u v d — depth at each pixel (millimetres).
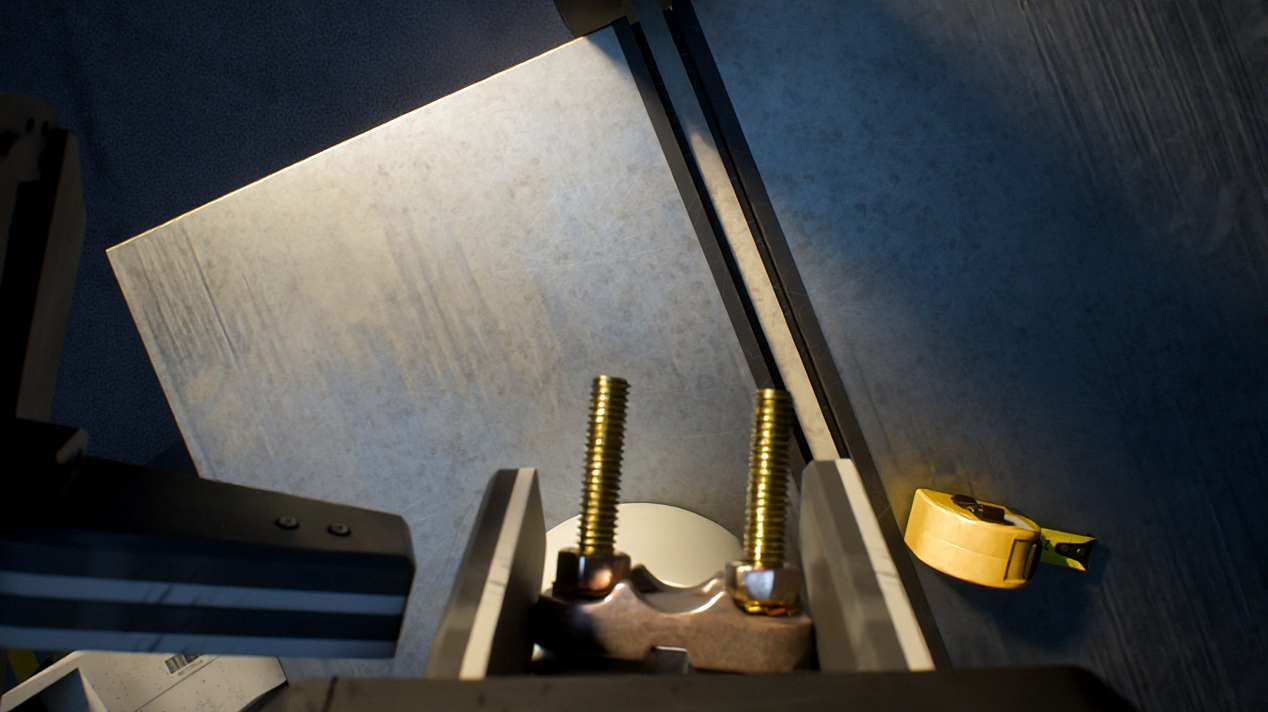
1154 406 389
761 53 391
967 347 394
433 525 420
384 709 93
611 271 404
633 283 404
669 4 482
